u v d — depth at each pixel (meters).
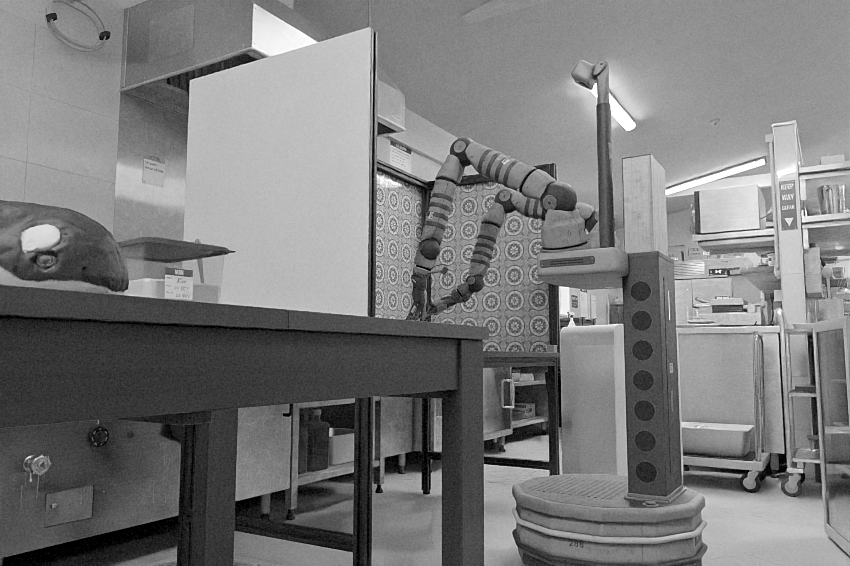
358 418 1.863
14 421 0.544
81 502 2.139
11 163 2.725
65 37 2.868
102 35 3.031
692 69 5.568
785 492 3.458
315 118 2.022
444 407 1.198
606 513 1.998
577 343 3.559
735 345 4.130
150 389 0.653
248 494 2.719
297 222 2.020
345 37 1.992
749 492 3.562
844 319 2.343
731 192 4.291
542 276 2.222
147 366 0.652
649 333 2.156
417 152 5.450
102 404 0.610
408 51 4.572
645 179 2.222
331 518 2.968
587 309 9.061
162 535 2.682
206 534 1.483
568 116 6.053
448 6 4.158
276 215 2.066
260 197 2.107
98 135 3.060
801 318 3.934
